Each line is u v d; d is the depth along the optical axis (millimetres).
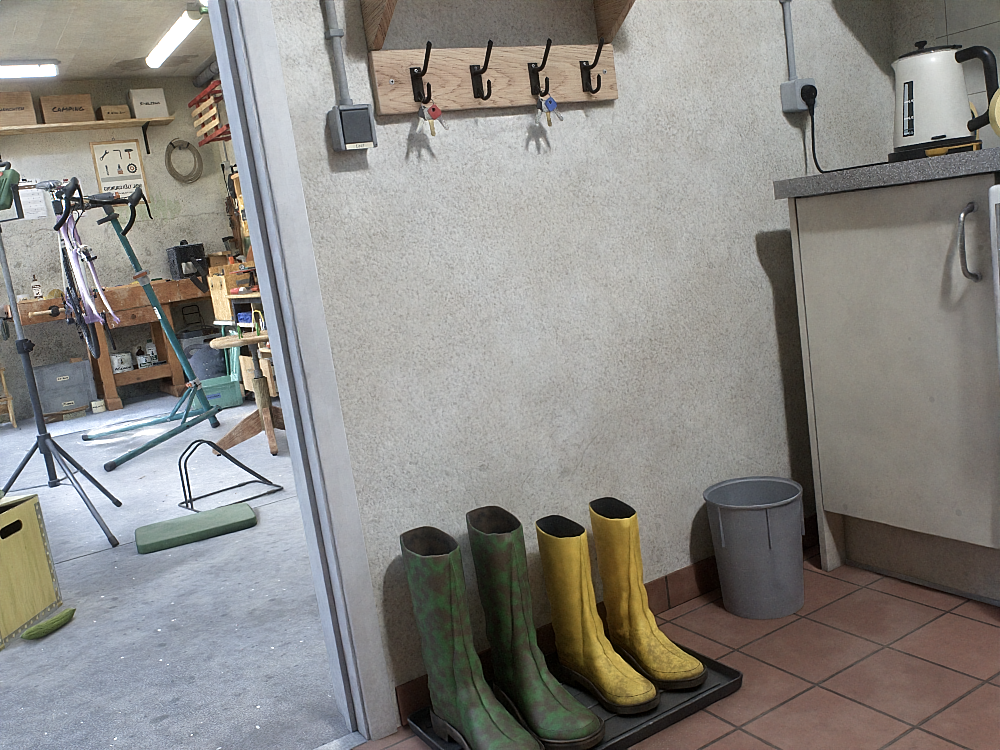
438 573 1571
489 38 1748
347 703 1728
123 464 4639
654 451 2028
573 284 1886
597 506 1865
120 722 1914
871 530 2097
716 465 2129
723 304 2109
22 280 6862
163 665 2165
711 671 1763
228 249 7551
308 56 1567
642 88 1947
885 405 1920
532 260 1830
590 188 1893
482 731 1550
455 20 1708
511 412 1826
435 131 1701
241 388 6413
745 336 2152
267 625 2315
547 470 1881
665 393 2034
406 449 1710
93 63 6504
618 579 1797
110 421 6140
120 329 7241
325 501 1633
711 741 1545
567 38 1840
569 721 1560
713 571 2135
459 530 1781
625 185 1940
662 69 1973
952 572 1941
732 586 1978
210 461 4405
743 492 2097
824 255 1973
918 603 1928
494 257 1784
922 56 1871
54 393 6680
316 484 1648
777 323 2206
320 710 1844
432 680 1642
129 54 6404
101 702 2019
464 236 1746
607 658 1722
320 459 1619
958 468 1807
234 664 2115
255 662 2109
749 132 2118
